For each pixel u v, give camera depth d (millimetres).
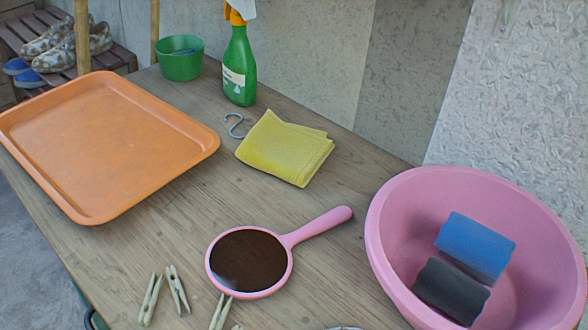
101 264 528
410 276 540
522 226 535
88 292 494
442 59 594
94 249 546
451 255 481
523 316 478
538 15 470
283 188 660
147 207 611
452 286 468
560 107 501
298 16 749
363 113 750
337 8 682
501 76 542
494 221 564
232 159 707
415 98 659
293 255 562
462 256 468
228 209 619
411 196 559
